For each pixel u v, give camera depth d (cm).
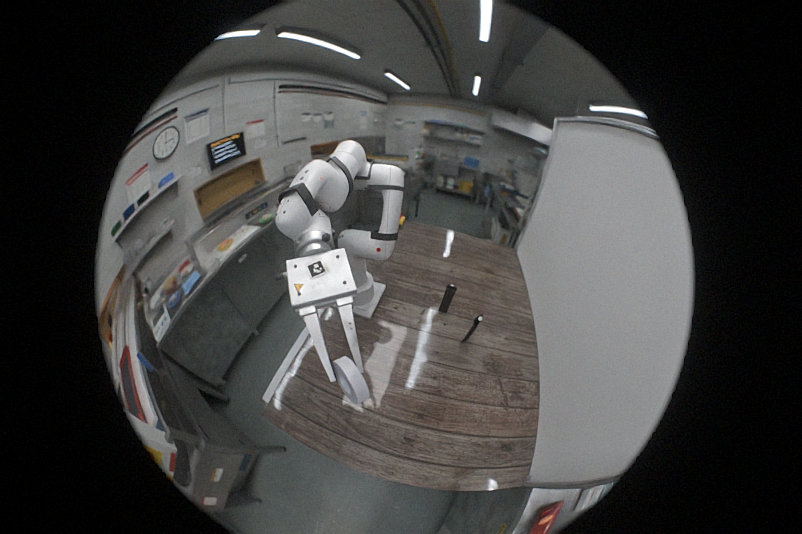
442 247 101.5
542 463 22.8
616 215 23.2
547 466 20.1
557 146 51.6
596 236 33.8
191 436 18.7
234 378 108.8
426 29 45.4
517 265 95.1
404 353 58.4
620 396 11.5
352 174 37.1
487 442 36.2
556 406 33.3
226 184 121.9
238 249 101.3
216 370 90.3
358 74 174.0
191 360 67.0
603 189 27.2
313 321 25.7
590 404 20.4
